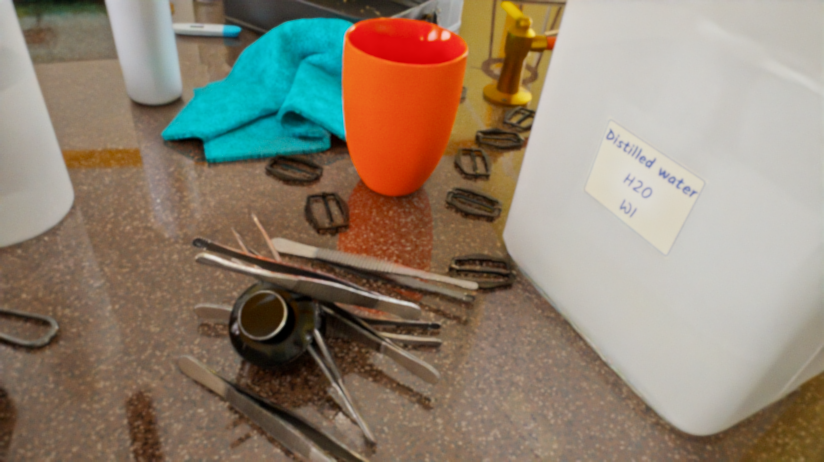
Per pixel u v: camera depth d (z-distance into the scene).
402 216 0.445
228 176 0.462
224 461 0.279
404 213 0.449
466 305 0.378
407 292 0.382
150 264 0.376
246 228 0.414
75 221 0.400
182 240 0.397
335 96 0.548
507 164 0.523
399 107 0.391
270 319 0.295
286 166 0.478
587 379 0.341
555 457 0.299
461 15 0.832
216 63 0.621
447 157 0.521
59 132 0.484
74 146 0.471
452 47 0.428
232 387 0.298
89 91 0.544
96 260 0.374
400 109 0.392
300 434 0.279
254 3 0.675
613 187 0.310
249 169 0.472
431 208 0.458
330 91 0.549
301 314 0.304
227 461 0.279
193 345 0.330
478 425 0.309
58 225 0.395
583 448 0.305
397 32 0.441
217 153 0.478
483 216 0.457
